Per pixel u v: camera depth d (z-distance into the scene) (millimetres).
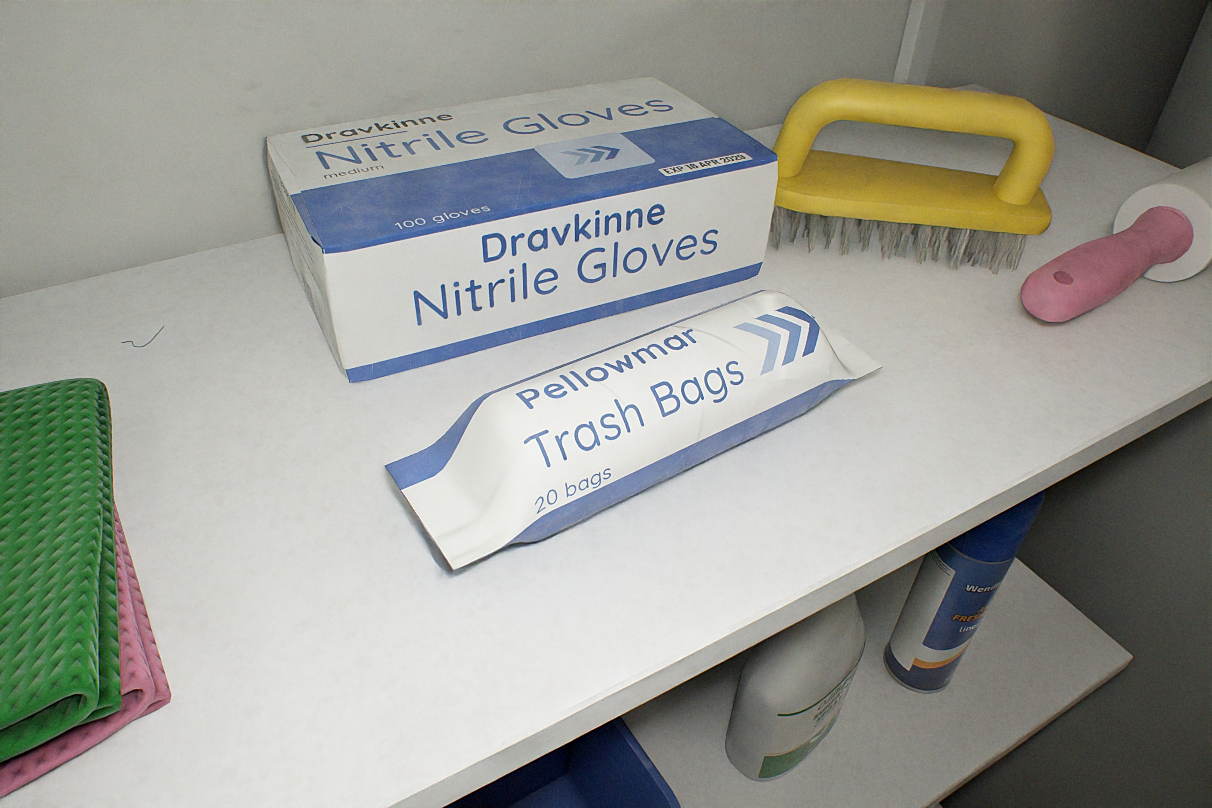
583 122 413
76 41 371
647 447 280
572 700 247
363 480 314
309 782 226
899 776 624
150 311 395
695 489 315
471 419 276
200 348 373
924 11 605
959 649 641
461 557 258
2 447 275
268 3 402
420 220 332
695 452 297
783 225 468
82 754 229
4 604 227
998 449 336
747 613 273
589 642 263
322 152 379
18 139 380
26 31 359
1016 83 728
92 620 220
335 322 334
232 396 349
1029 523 554
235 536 291
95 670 209
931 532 306
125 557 276
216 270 424
